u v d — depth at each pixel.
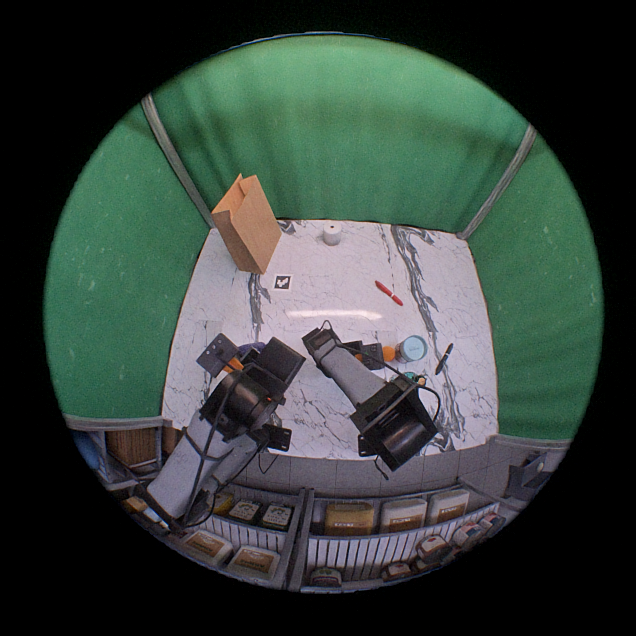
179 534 0.449
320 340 0.416
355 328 0.671
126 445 0.533
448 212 0.727
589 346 0.198
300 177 0.644
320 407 0.584
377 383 0.254
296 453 0.532
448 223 0.782
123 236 0.394
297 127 0.462
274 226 0.747
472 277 0.738
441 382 0.596
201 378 0.615
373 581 0.388
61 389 0.171
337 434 0.552
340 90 0.344
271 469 1.172
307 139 0.504
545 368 0.367
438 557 0.361
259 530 0.589
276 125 0.452
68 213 0.166
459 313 0.681
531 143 0.260
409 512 0.800
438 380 0.599
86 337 0.294
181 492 0.147
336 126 0.455
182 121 0.378
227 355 0.315
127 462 0.499
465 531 0.451
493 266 0.639
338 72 0.289
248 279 0.748
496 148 0.382
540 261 0.403
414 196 0.687
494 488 0.962
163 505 0.129
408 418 0.242
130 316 0.459
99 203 0.273
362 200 0.733
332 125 0.453
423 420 0.223
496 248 0.614
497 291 0.629
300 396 0.597
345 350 0.358
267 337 0.666
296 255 0.782
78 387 0.241
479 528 0.410
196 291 0.738
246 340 0.663
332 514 0.831
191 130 0.422
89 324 0.307
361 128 0.457
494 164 0.446
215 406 0.200
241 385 0.209
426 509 0.881
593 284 0.185
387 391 0.236
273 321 0.686
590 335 0.197
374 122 0.432
